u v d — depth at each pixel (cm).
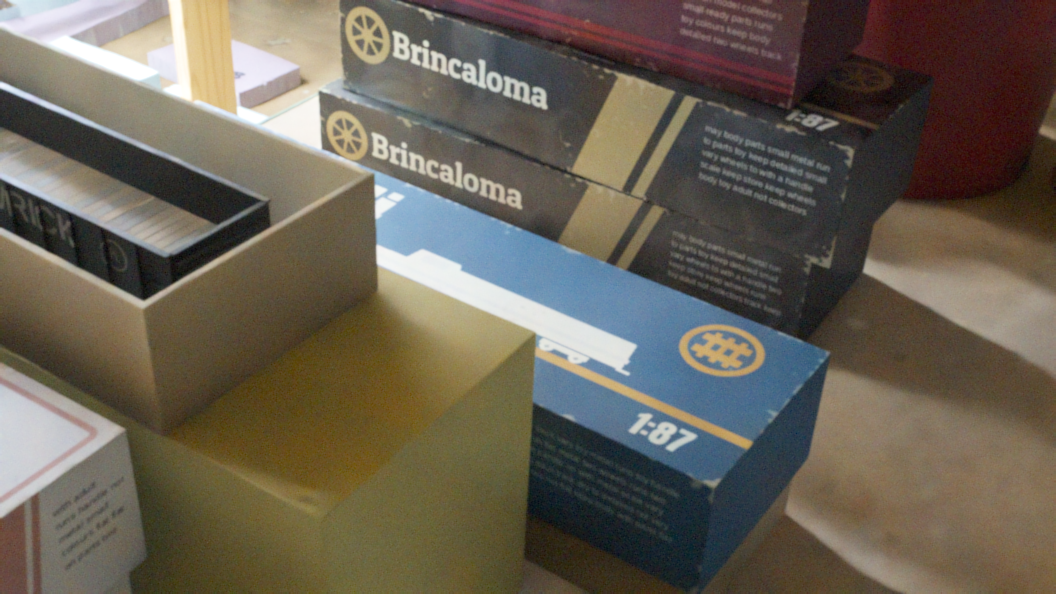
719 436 37.1
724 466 36.0
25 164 36.8
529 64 52.3
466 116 55.5
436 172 57.5
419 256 44.3
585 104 51.5
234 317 30.8
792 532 43.6
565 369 39.4
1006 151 61.6
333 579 29.6
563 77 51.5
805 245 48.5
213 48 152.6
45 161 37.0
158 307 28.5
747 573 42.0
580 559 40.5
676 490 36.2
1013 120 60.4
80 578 29.0
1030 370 51.6
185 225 34.5
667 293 42.9
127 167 35.7
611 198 52.8
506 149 55.1
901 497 45.2
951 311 54.8
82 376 31.1
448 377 32.5
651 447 36.6
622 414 37.7
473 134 55.8
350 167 33.6
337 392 31.8
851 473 46.2
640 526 37.7
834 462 46.6
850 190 46.9
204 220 34.7
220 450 29.9
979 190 62.5
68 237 32.9
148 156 34.9
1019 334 53.6
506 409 34.3
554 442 38.3
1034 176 64.9
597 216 53.6
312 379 32.2
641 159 51.1
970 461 46.9
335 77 198.2
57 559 28.1
